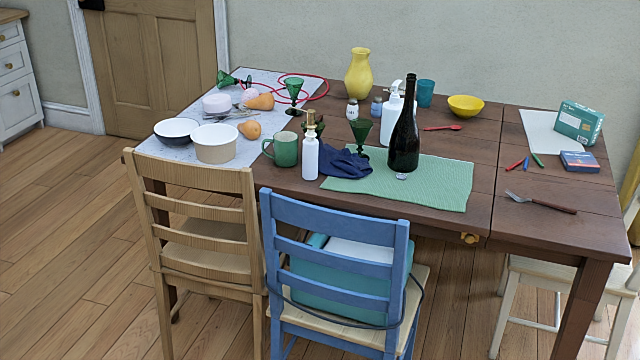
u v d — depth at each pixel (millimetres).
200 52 3073
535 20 2467
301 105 2187
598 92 2529
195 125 1929
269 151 1870
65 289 2370
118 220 2800
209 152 1753
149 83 3281
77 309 2273
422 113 2156
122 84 3358
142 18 3084
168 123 1936
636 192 1978
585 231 1524
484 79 2660
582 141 1959
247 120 2062
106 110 3481
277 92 2269
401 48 2713
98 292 2359
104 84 3387
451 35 2610
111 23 3175
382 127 1895
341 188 1677
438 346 2149
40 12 3279
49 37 3346
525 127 2064
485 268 2547
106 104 3458
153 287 2393
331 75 2896
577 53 2478
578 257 1559
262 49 2947
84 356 2071
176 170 1521
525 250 1600
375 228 1311
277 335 1687
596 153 1909
